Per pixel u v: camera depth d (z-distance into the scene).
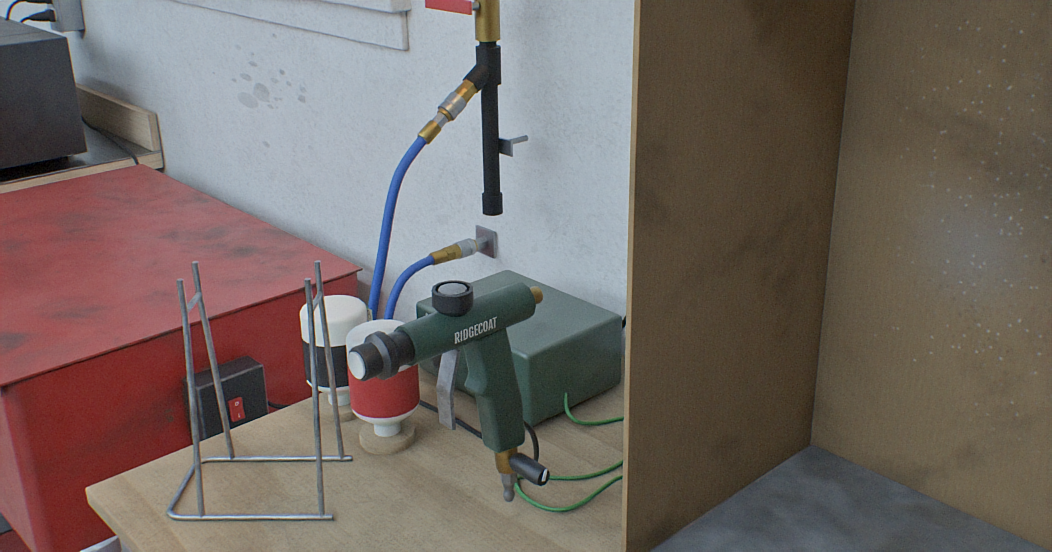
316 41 1.640
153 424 1.414
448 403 0.865
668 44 0.766
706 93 0.812
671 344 0.871
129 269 1.590
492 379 0.886
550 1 1.228
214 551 0.943
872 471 1.038
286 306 1.508
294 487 1.033
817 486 1.015
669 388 0.886
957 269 0.917
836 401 1.051
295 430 1.134
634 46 0.747
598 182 1.246
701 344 0.902
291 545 0.948
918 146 0.914
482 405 0.905
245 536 0.962
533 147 1.318
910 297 0.958
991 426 0.932
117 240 1.709
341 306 1.124
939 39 0.876
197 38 1.948
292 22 1.656
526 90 1.300
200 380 1.414
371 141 1.598
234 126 1.930
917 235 0.937
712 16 0.792
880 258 0.971
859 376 1.022
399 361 0.799
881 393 1.009
